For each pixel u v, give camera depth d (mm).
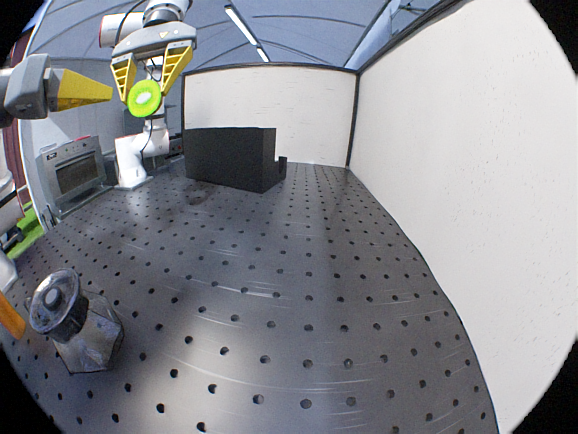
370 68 647
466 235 204
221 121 1015
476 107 159
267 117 990
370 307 227
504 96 90
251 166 560
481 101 143
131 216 394
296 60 2745
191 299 219
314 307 231
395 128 488
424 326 179
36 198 494
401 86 414
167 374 111
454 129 235
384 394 105
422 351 144
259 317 211
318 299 244
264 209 496
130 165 550
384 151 575
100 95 98
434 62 234
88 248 242
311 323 207
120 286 198
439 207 295
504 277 107
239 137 533
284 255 332
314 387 127
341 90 874
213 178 642
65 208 676
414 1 551
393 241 387
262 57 2740
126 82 136
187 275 259
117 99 1333
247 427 79
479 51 97
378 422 74
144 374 99
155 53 151
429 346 147
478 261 168
